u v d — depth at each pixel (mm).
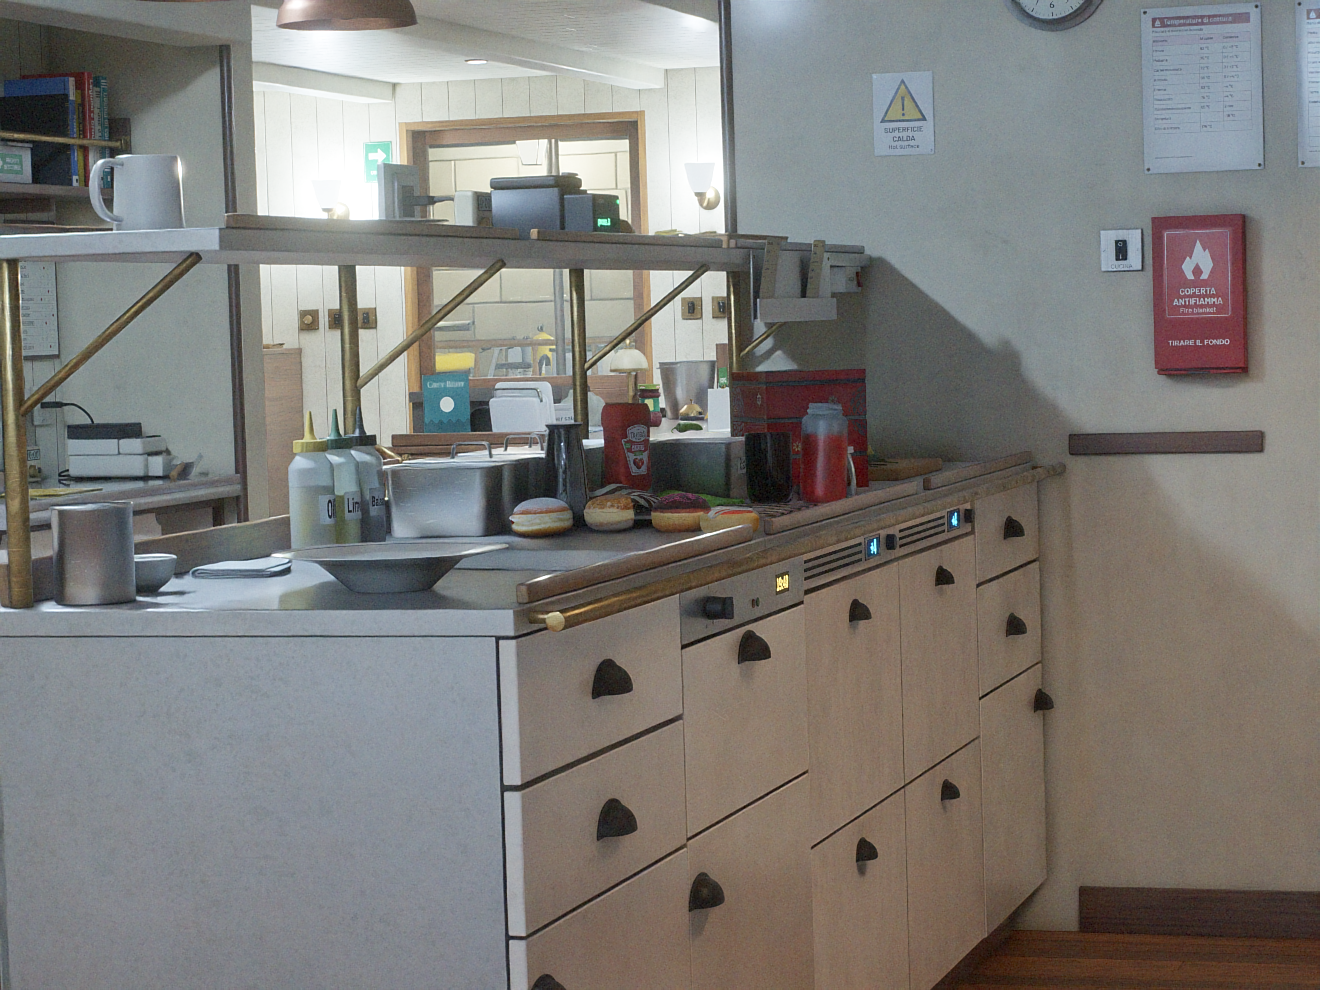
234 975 3504
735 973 4172
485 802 3406
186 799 3508
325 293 12631
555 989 3438
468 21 10012
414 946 3440
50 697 3548
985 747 5733
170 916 3522
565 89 12293
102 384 6841
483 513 4523
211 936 3509
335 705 3449
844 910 4739
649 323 12252
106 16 6059
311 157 12613
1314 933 6152
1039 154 6229
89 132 6674
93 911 3549
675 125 12174
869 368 6353
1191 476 6181
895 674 5075
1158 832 6242
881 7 6301
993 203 6261
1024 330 6258
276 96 12641
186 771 3505
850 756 4787
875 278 6338
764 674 4326
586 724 3607
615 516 4509
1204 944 6135
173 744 3508
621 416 4901
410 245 3986
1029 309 6253
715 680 4101
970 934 5597
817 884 4590
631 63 11785
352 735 3446
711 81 12123
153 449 6693
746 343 6423
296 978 3482
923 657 5269
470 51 10286
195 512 6773
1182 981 5808
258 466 6808
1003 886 5872
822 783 4625
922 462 5859
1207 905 6209
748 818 4241
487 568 3919
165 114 6760
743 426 5549
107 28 6265
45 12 5918
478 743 3404
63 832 3554
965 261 6284
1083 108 6198
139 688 3516
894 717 5065
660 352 12246
